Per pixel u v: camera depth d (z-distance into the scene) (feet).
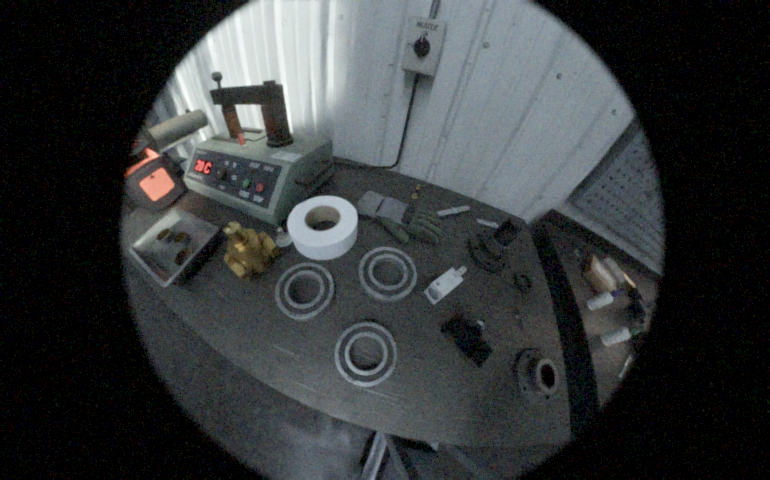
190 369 1.898
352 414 0.612
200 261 0.880
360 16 1.025
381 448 1.574
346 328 0.885
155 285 0.687
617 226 1.454
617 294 0.855
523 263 1.458
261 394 2.103
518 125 1.379
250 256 0.796
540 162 1.560
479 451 1.947
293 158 1.149
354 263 1.167
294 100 1.793
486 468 0.864
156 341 1.886
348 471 1.604
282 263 1.055
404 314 0.997
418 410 0.662
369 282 1.022
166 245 0.870
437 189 1.994
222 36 1.149
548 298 1.231
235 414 1.743
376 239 1.338
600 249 1.785
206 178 1.138
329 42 1.208
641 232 1.320
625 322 0.999
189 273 0.801
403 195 1.782
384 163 2.214
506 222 1.177
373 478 1.284
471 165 1.891
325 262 1.129
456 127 1.634
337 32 1.158
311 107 1.824
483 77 1.203
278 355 0.713
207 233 1.034
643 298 1.090
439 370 0.808
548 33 0.737
